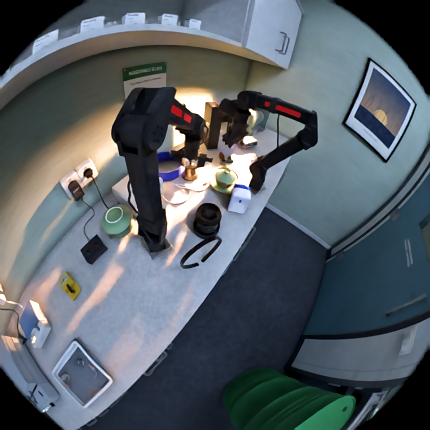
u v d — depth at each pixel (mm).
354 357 392
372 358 257
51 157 299
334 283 1138
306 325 1131
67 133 308
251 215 636
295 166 1286
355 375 271
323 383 725
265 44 331
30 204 287
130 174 283
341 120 730
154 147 235
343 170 984
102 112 375
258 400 474
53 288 363
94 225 529
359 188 957
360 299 690
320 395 285
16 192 216
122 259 480
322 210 1383
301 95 802
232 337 1082
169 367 885
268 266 1455
